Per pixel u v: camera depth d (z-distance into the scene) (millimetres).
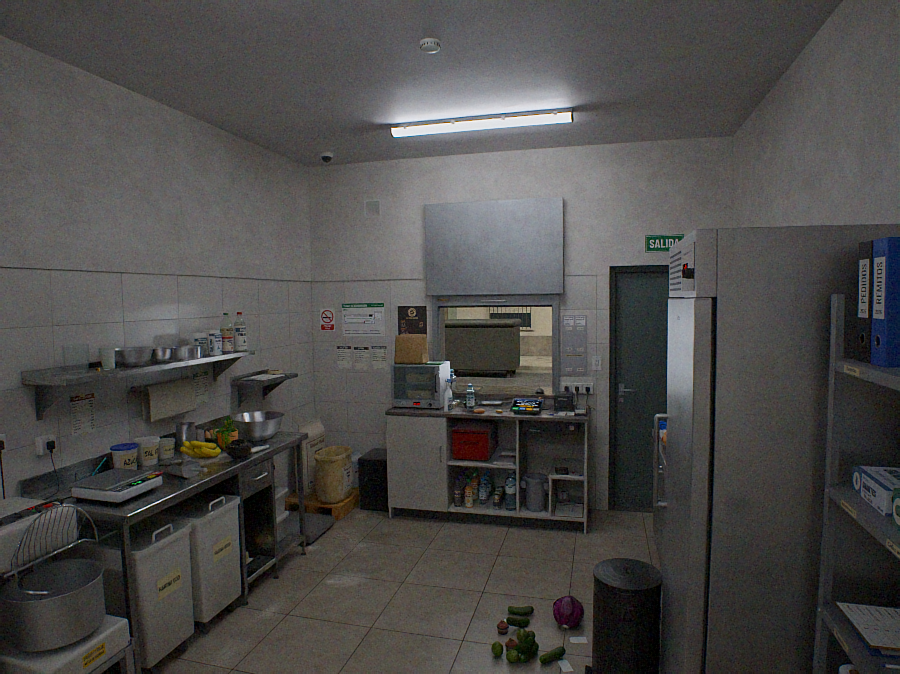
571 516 4316
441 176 4921
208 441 3712
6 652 2061
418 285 5044
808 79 2697
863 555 1613
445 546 4104
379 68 3000
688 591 1749
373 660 2780
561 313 4749
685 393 1862
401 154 4833
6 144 2483
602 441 4729
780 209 3189
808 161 2732
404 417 4547
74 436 2858
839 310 1539
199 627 2984
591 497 4780
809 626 1662
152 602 2565
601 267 4635
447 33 2607
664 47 2760
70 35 2480
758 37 2630
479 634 2997
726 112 3755
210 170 3887
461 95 3431
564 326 4733
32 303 2636
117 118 3100
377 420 5223
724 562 1714
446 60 2912
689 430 1770
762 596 1692
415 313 5058
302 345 5153
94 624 2171
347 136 4263
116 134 3097
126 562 2443
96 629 2242
